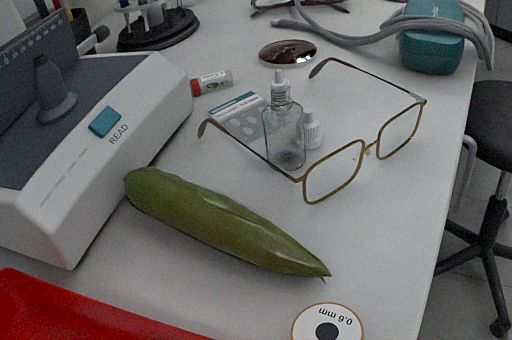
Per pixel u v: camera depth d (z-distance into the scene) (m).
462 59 0.509
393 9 0.594
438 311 1.379
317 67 0.455
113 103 0.346
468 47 0.529
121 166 0.352
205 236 0.325
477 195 1.643
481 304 1.391
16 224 0.297
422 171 0.393
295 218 0.364
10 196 0.280
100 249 0.350
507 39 2.371
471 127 0.976
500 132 0.967
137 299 0.324
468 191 1.653
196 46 0.537
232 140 0.419
